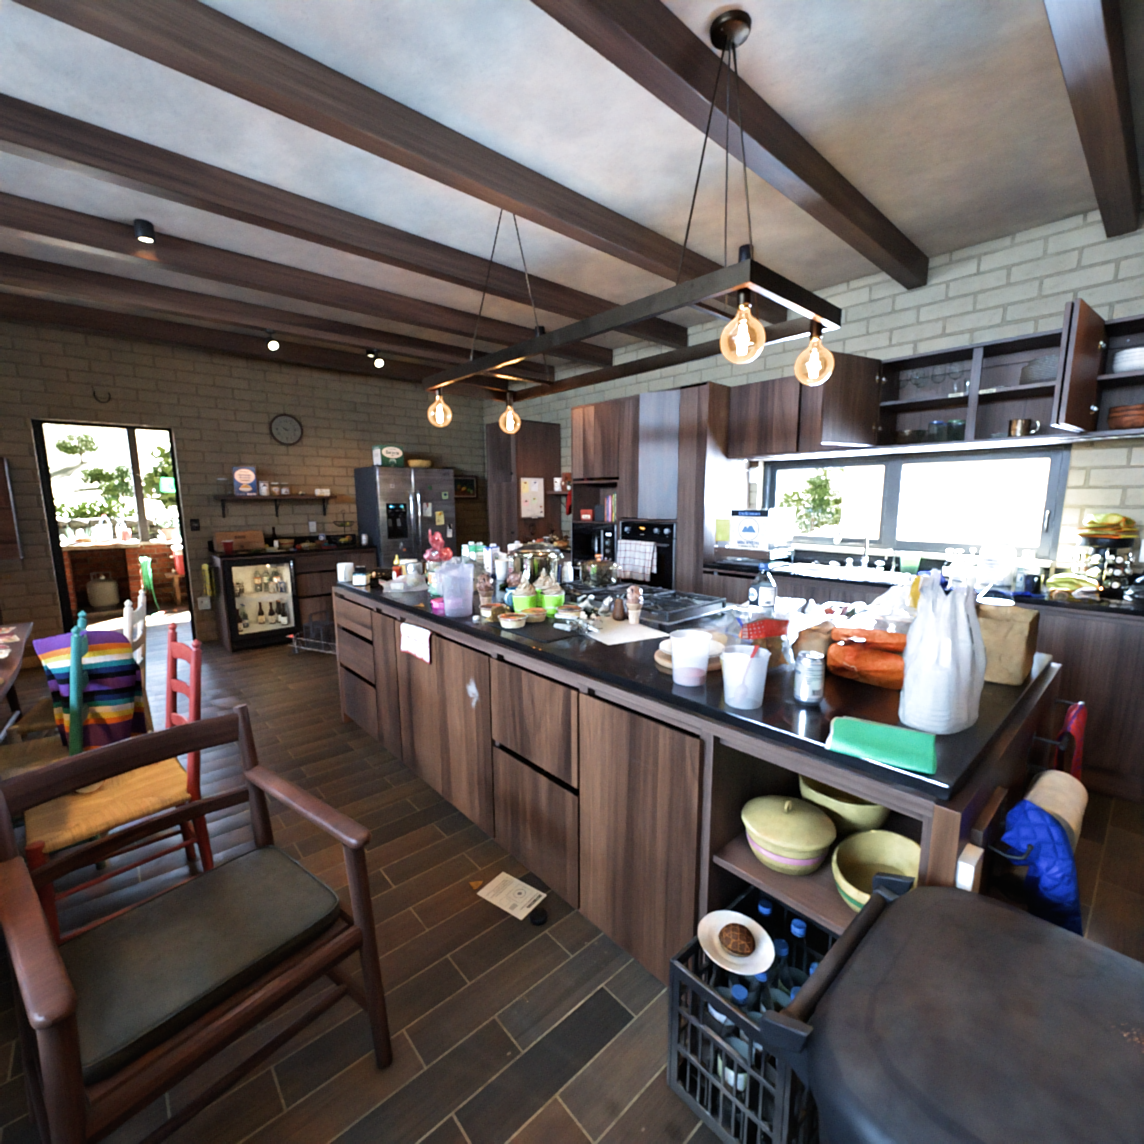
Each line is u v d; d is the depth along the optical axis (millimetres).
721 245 3156
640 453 4250
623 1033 1431
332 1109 1256
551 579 2351
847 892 1153
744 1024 1109
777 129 2076
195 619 5307
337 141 2223
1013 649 1425
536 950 1695
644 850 1490
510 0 1597
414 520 5984
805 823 1301
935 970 694
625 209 2757
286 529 5763
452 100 1997
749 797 1461
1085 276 2833
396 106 1996
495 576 3472
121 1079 944
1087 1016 620
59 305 4016
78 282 3424
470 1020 1469
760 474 4354
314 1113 1248
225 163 2366
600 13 1463
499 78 1893
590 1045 1400
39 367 4399
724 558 4265
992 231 3004
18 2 1423
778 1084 1063
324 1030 1443
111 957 1127
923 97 1992
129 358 4762
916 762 993
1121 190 2323
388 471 5721
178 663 4683
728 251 3234
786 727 1178
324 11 1630
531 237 3049
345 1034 1432
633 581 4606
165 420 4979
